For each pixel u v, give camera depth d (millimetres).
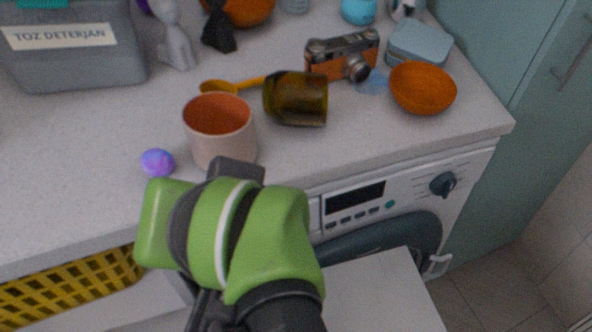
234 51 546
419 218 859
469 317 1503
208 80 473
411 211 867
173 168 426
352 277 635
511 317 1594
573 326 1634
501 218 1338
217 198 148
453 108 732
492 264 1673
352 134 592
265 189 162
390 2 742
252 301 139
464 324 1479
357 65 607
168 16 424
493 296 1601
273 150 510
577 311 1608
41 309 526
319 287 168
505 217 1356
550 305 1711
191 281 691
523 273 1729
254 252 145
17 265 305
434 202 905
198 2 554
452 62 799
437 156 738
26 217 319
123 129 411
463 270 1590
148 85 452
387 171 670
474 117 748
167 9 418
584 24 686
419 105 623
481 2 743
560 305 1666
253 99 529
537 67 719
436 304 1461
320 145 554
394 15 756
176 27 447
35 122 358
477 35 784
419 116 680
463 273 1584
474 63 821
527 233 1634
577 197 1384
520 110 817
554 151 1131
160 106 450
